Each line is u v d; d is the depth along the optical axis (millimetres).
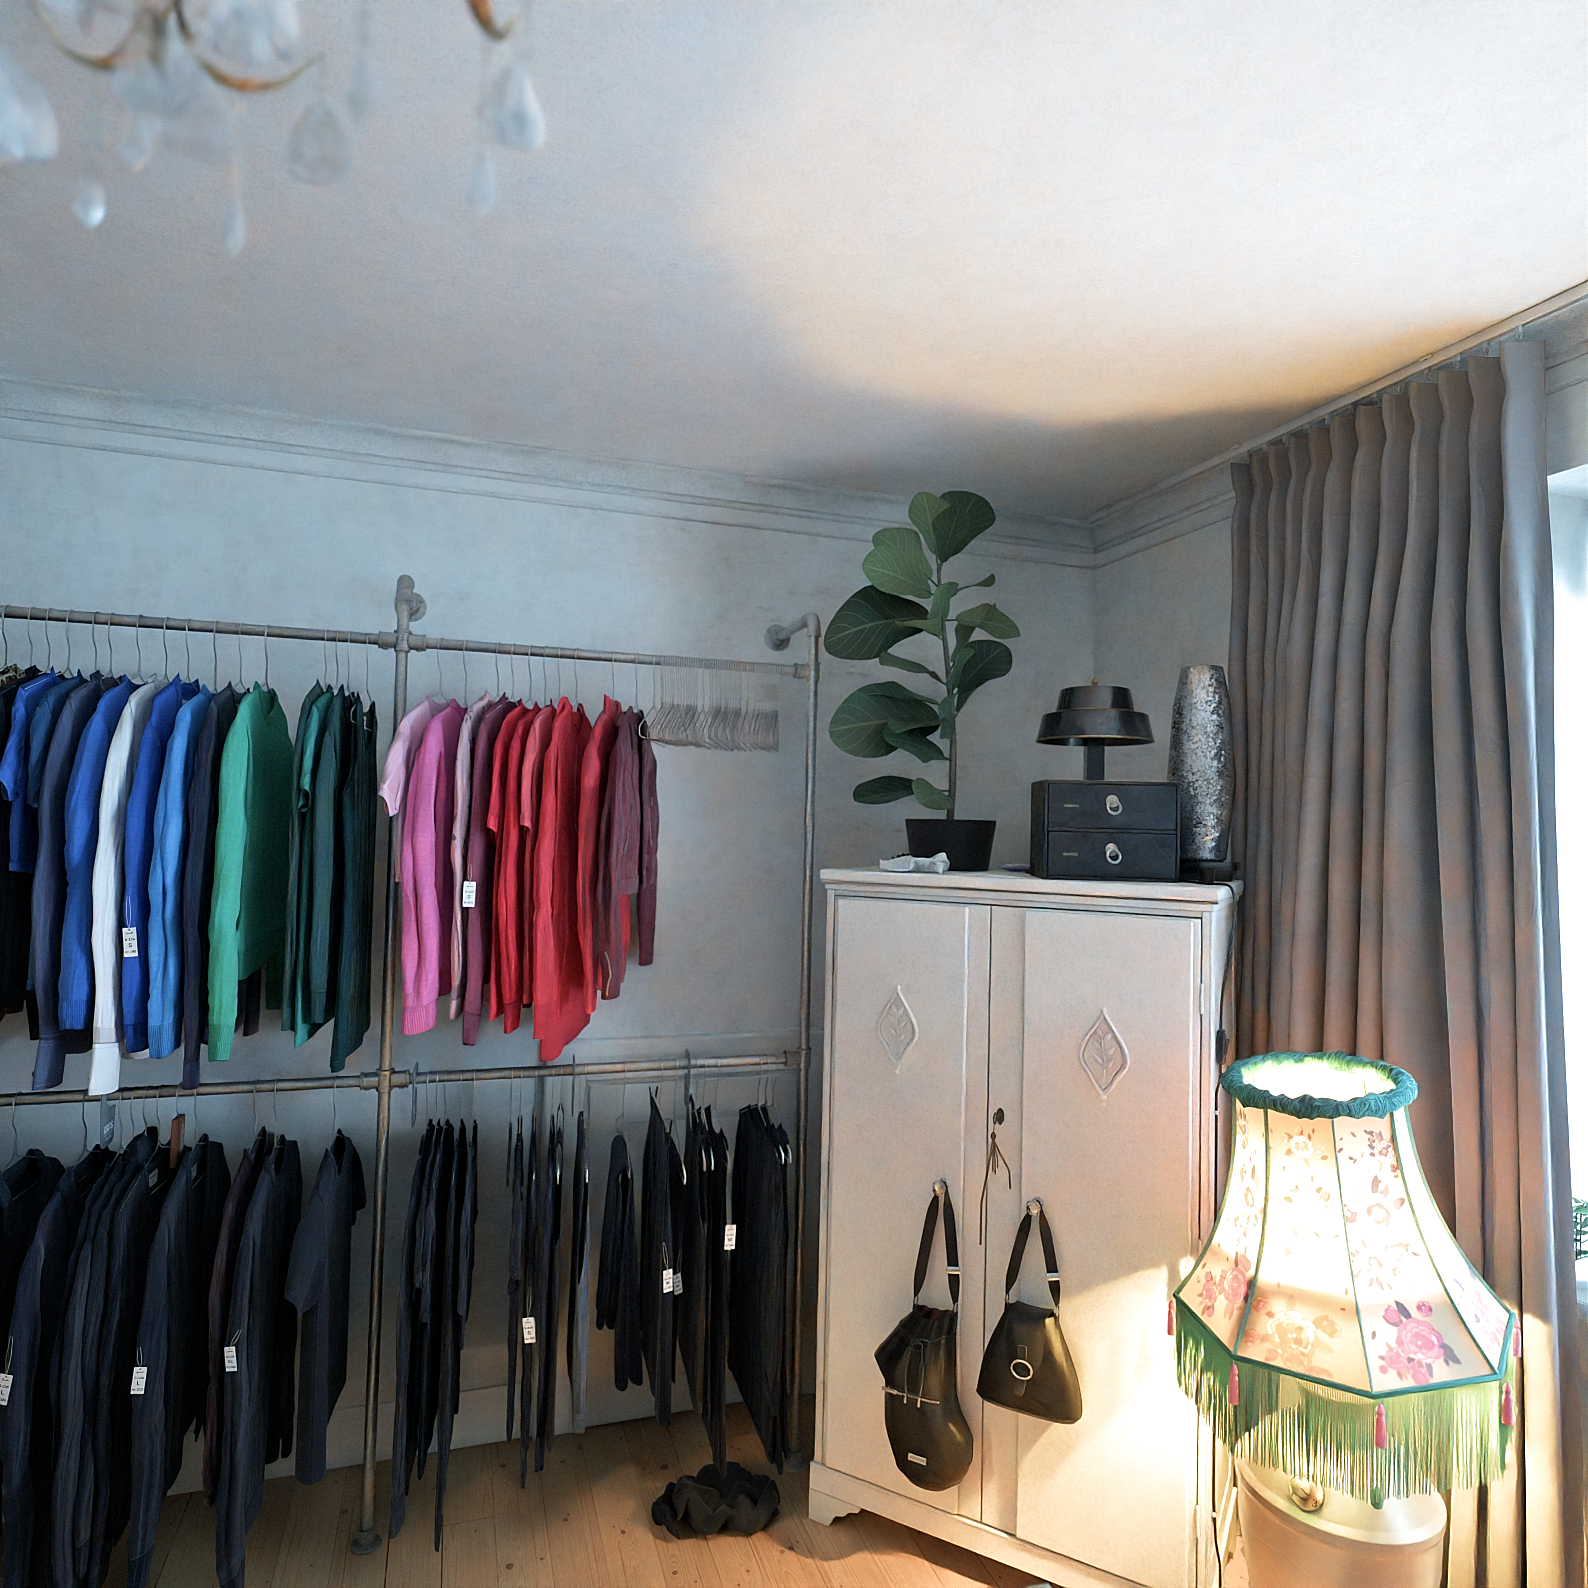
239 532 2638
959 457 2800
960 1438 2196
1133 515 3220
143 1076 2531
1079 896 2229
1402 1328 1588
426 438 2740
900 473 2938
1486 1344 1598
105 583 2538
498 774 2283
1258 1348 1652
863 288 1930
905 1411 2238
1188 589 3019
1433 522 2129
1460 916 1990
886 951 2441
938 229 1733
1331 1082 1887
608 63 1371
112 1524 2050
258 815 2253
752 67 1372
